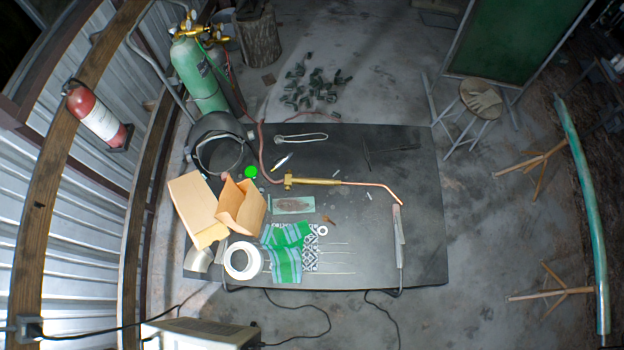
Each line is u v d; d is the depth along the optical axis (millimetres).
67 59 826
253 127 1114
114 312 1190
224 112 863
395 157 1061
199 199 853
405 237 946
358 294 1620
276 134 1100
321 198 1001
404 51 2388
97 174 1109
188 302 1579
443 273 893
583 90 2386
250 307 1585
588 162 1970
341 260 919
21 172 636
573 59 2635
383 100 2155
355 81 2229
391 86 2213
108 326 1101
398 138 1093
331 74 2258
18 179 620
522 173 1918
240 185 755
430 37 2494
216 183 1024
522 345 1396
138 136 1593
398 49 2397
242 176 1034
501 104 1449
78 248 1010
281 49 2360
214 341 967
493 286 1596
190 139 819
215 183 1024
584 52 2771
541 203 1816
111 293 1203
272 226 961
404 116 2099
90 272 1053
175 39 1051
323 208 988
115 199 1351
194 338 963
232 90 1759
